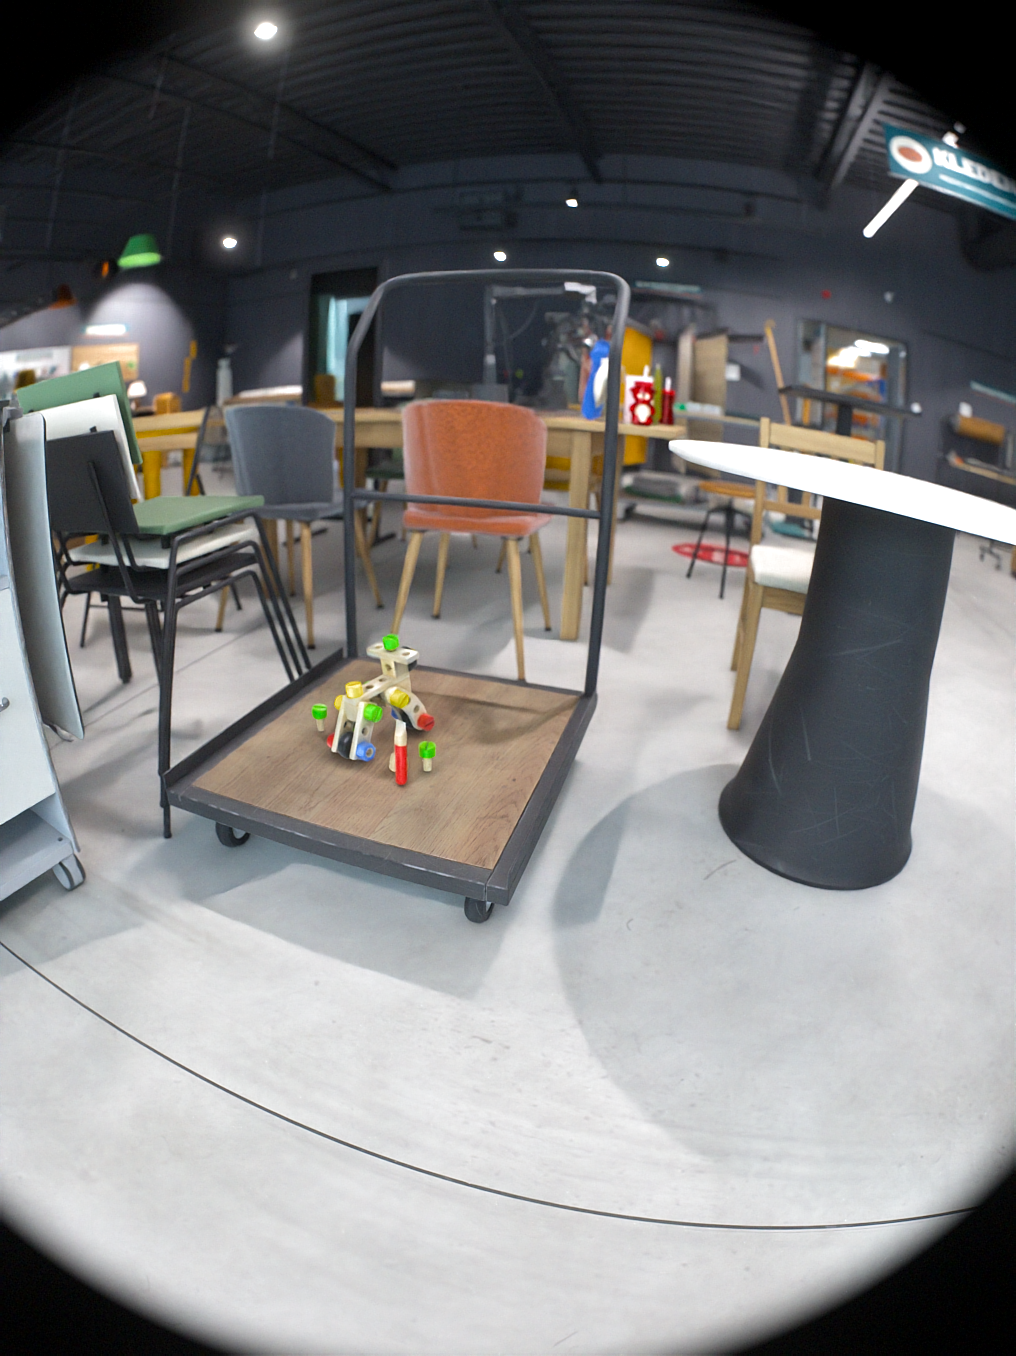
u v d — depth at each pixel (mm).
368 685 1259
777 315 6939
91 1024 771
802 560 1720
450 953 1016
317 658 2131
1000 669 2293
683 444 1106
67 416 1052
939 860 1177
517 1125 712
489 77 4656
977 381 6196
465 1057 821
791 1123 668
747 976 949
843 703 1096
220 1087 722
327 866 1203
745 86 3945
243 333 9293
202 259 8277
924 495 819
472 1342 400
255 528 1516
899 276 6065
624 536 4134
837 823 1121
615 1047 835
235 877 1148
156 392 8353
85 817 1257
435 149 6911
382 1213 573
